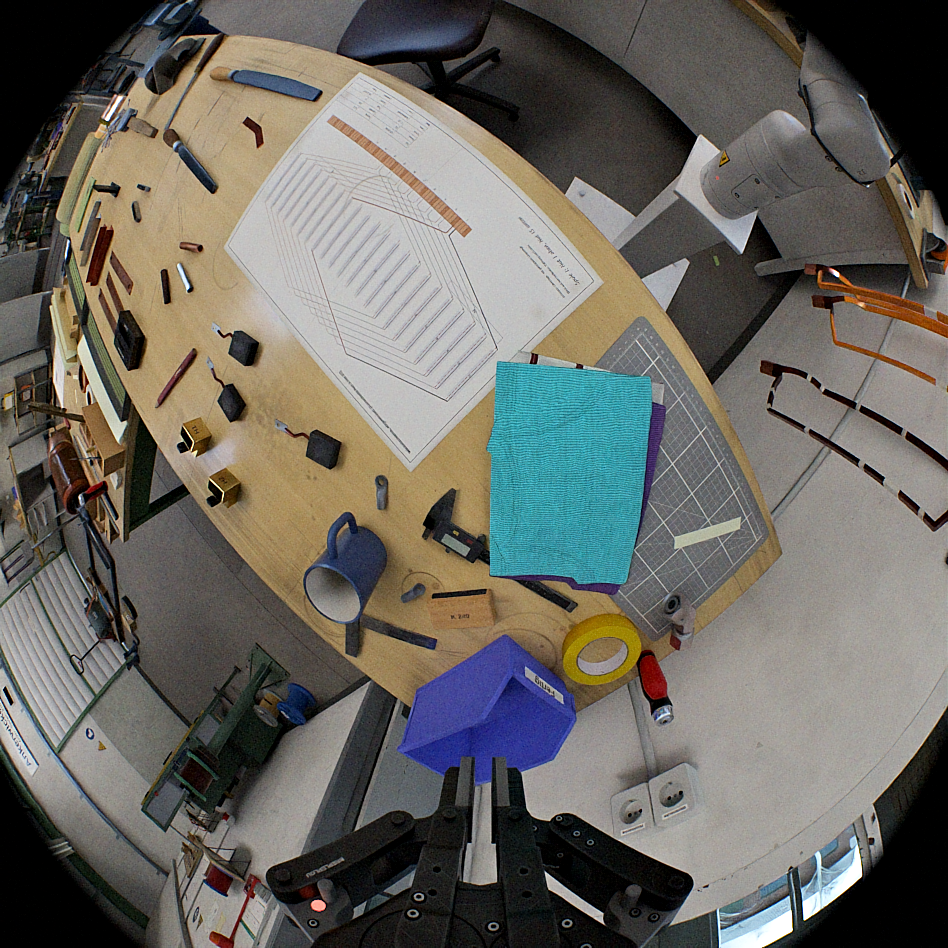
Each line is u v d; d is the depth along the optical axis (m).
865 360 0.341
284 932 0.368
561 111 0.758
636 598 0.407
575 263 0.289
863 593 0.220
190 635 2.203
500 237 0.291
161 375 0.398
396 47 0.396
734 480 0.333
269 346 0.361
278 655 1.945
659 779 0.316
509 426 0.343
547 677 0.431
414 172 0.273
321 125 0.251
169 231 0.307
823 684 0.217
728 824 0.202
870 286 0.327
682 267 0.898
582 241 0.280
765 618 0.380
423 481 0.394
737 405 0.766
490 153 0.257
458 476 0.386
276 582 0.497
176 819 2.082
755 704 0.303
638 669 0.425
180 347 0.376
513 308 0.315
